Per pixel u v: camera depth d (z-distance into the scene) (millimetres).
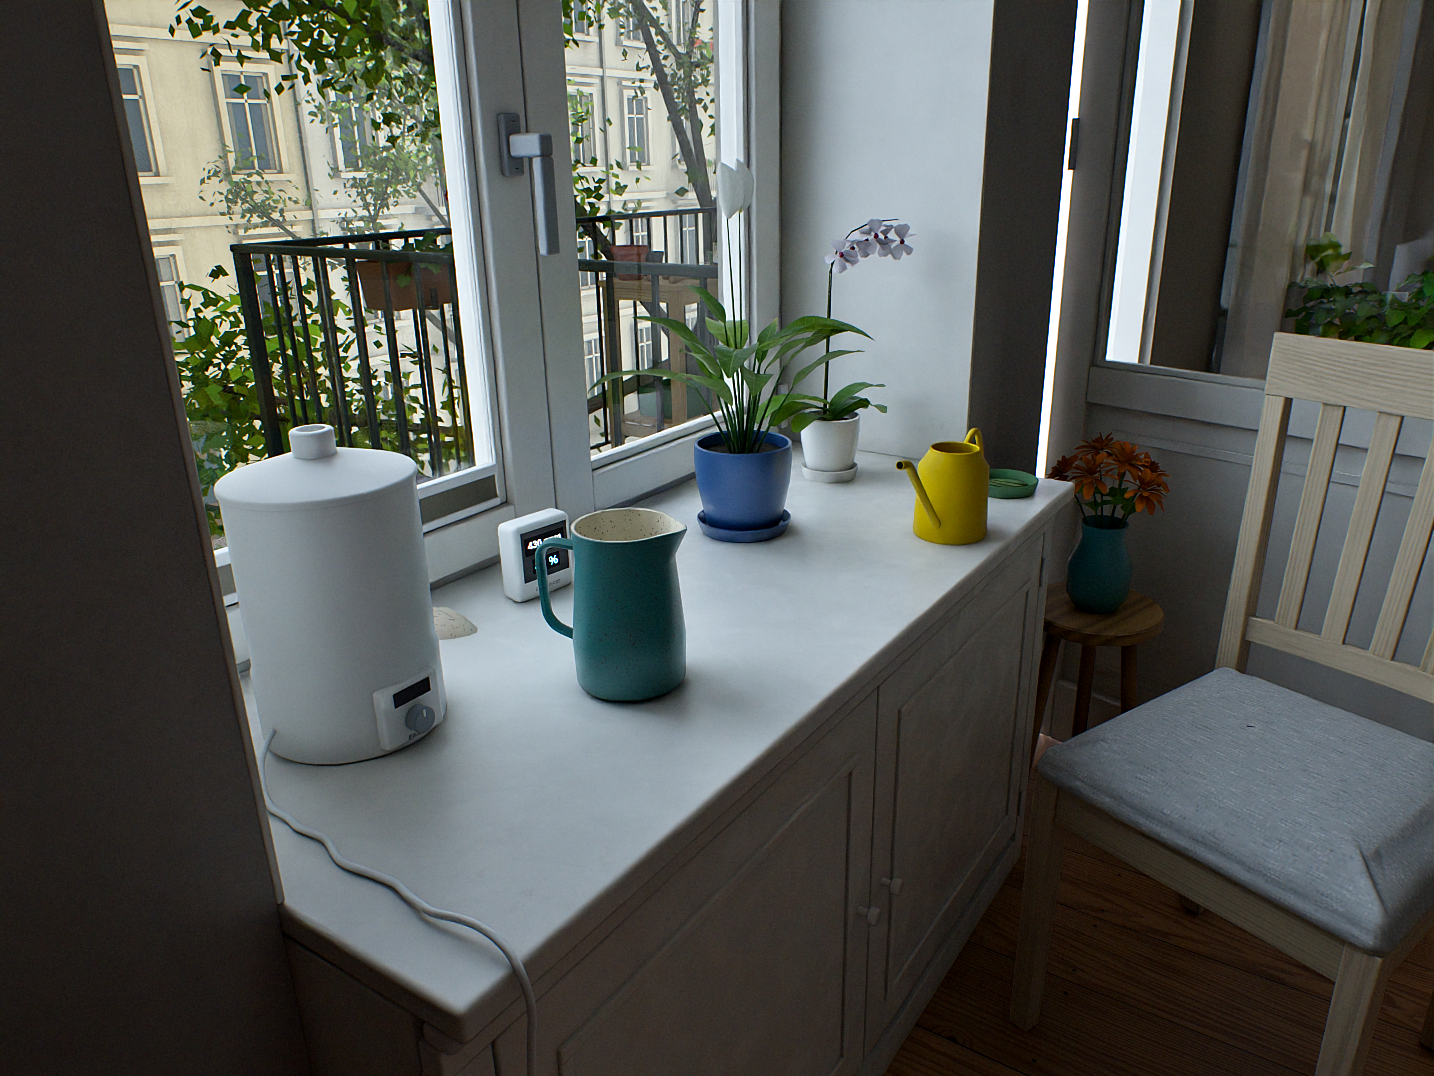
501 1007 659
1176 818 1230
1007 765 1712
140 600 603
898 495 1586
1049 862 1409
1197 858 1205
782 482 1391
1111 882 1834
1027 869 1440
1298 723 1356
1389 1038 1498
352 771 884
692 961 923
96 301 553
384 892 736
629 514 1022
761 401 1797
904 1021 1490
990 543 1383
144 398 584
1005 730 1662
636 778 868
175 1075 679
